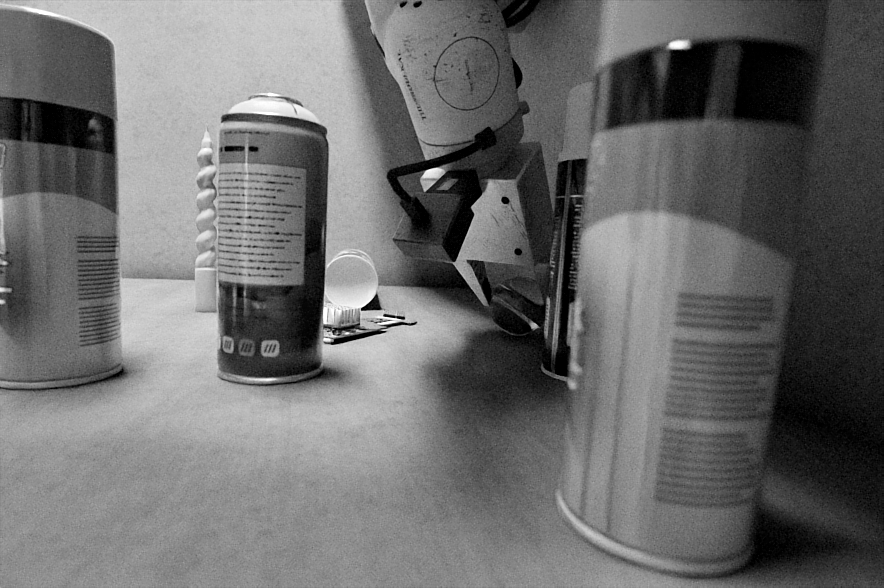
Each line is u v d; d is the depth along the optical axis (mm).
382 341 444
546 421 272
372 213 897
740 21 132
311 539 158
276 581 138
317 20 833
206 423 243
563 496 177
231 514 169
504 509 181
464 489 194
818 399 301
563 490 178
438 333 495
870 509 197
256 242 294
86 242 281
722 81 134
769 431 154
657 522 150
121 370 318
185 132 805
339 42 846
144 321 470
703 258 140
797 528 180
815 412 302
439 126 341
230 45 805
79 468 193
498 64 322
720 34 134
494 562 152
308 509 174
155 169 801
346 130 867
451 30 302
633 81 147
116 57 768
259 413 259
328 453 218
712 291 140
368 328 471
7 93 254
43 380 276
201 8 788
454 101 326
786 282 146
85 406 255
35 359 272
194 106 803
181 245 825
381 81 872
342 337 429
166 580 136
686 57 137
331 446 225
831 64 298
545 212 420
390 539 160
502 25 316
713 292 140
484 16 306
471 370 366
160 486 183
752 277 140
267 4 811
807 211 310
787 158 138
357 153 877
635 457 152
